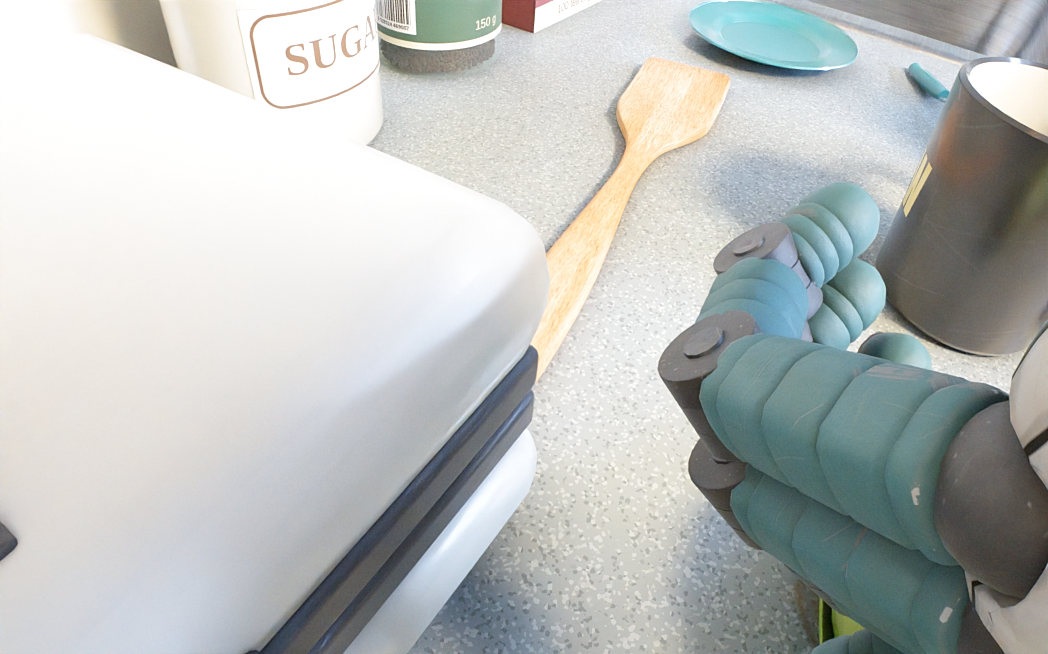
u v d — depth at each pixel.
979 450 0.051
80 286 0.106
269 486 0.088
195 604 0.079
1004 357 0.267
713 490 0.100
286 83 0.291
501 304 0.121
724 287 0.104
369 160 0.137
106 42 0.178
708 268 0.294
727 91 0.405
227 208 0.122
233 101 0.153
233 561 0.083
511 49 0.442
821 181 0.351
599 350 0.257
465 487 0.151
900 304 0.275
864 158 0.373
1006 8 0.764
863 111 0.415
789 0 0.549
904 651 0.089
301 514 0.091
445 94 0.392
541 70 0.421
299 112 0.303
